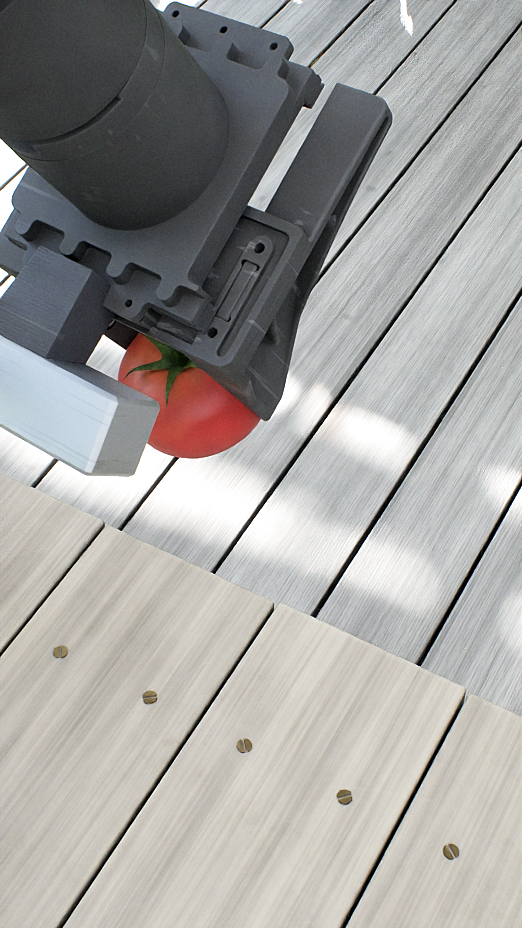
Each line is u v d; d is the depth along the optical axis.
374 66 2.401
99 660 0.662
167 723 0.638
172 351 0.473
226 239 0.394
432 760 0.633
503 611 1.622
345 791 0.611
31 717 0.642
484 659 1.578
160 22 0.355
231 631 0.671
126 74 0.338
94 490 1.765
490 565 1.668
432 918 0.572
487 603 1.630
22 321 0.391
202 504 1.744
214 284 0.402
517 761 0.620
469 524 1.711
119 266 0.394
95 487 1.768
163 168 0.371
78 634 0.672
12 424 0.385
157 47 0.348
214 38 0.410
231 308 0.395
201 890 0.583
